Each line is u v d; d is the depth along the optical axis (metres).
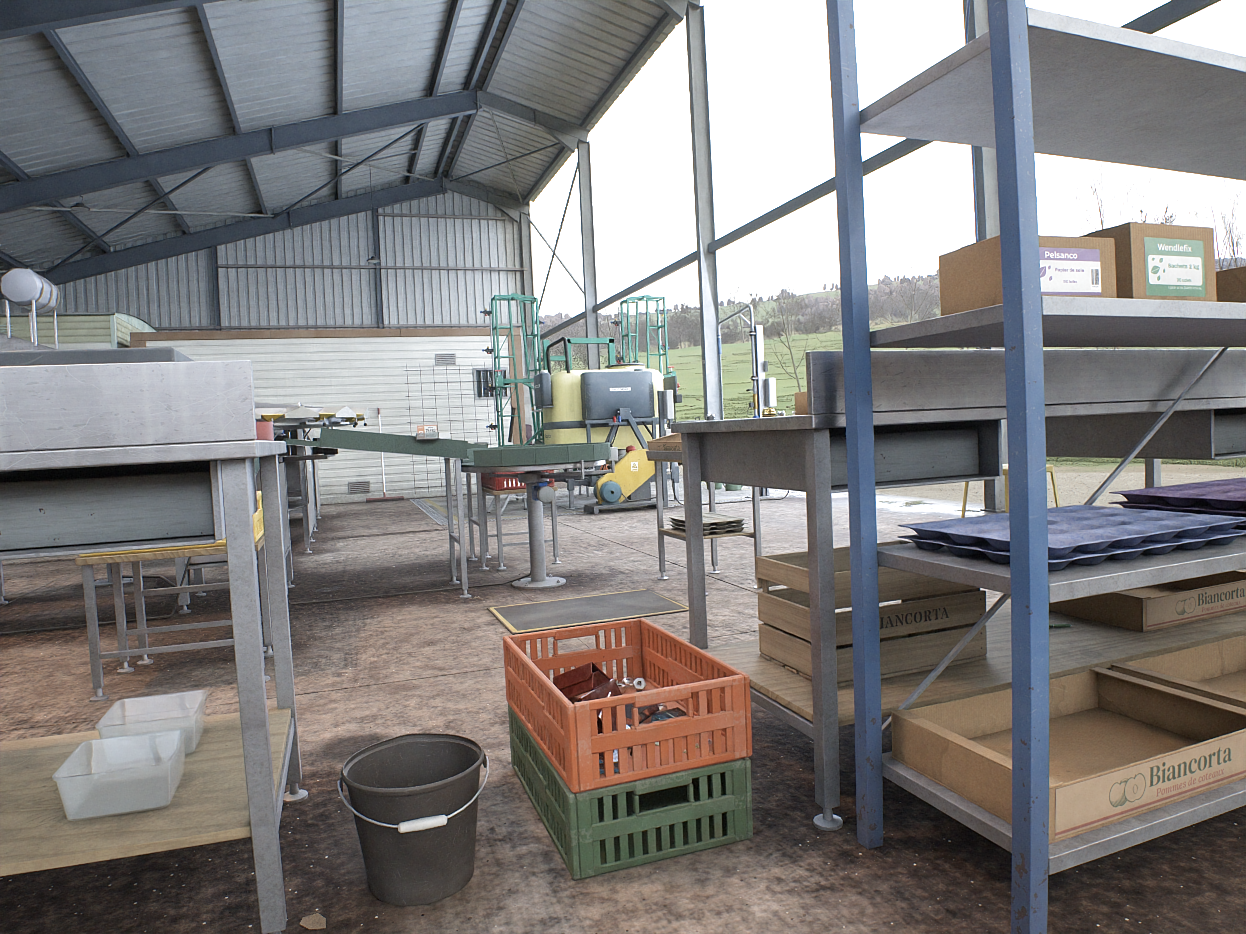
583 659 2.161
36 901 1.516
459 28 14.584
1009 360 1.199
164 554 2.855
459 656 3.231
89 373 1.205
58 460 1.194
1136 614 2.234
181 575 4.295
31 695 2.886
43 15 9.470
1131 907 1.349
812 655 1.719
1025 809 1.212
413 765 1.705
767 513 7.857
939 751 1.495
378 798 1.453
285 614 1.940
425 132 18.946
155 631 3.203
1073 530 1.411
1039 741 1.203
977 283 1.351
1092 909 1.354
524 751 1.948
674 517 4.557
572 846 1.547
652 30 14.053
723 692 1.661
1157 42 1.256
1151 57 1.275
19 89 11.770
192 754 1.662
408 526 8.230
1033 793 1.202
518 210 23.744
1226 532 1.462
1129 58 1.279
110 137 14.443
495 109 17.408
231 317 21.398
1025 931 1.218
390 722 2.497
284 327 21.734
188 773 1.562
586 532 7.092
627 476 8.800
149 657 3.391
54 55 11.221
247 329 21.582
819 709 1.703
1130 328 1.427
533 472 4.662
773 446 1.931
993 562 1.403
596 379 9.284
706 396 12.551
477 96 17.210
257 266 21.460
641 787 1.591
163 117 14.320
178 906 1.500
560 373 9.503
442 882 1.501
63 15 9.545
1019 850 1.226
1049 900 1.392
